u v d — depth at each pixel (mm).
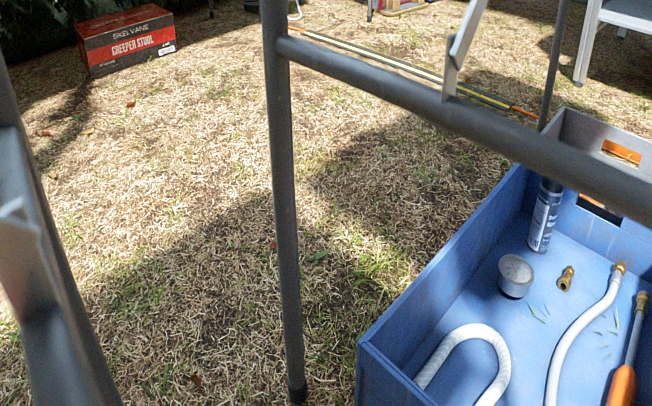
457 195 929
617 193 169
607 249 721
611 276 676
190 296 698
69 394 92
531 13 2507
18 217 100
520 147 202
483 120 215
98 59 1568
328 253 784
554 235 784
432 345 599
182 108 1312
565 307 642
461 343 599
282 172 390
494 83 1481
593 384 530
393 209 893
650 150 820
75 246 791
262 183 968
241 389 567
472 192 941
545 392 522
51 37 1920
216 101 1354
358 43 1830
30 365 99
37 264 108
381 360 430
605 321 613
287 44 325
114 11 2136
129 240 813
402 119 1232
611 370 544
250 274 741
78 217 868
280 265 442
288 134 377
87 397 93
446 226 847
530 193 820
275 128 370
